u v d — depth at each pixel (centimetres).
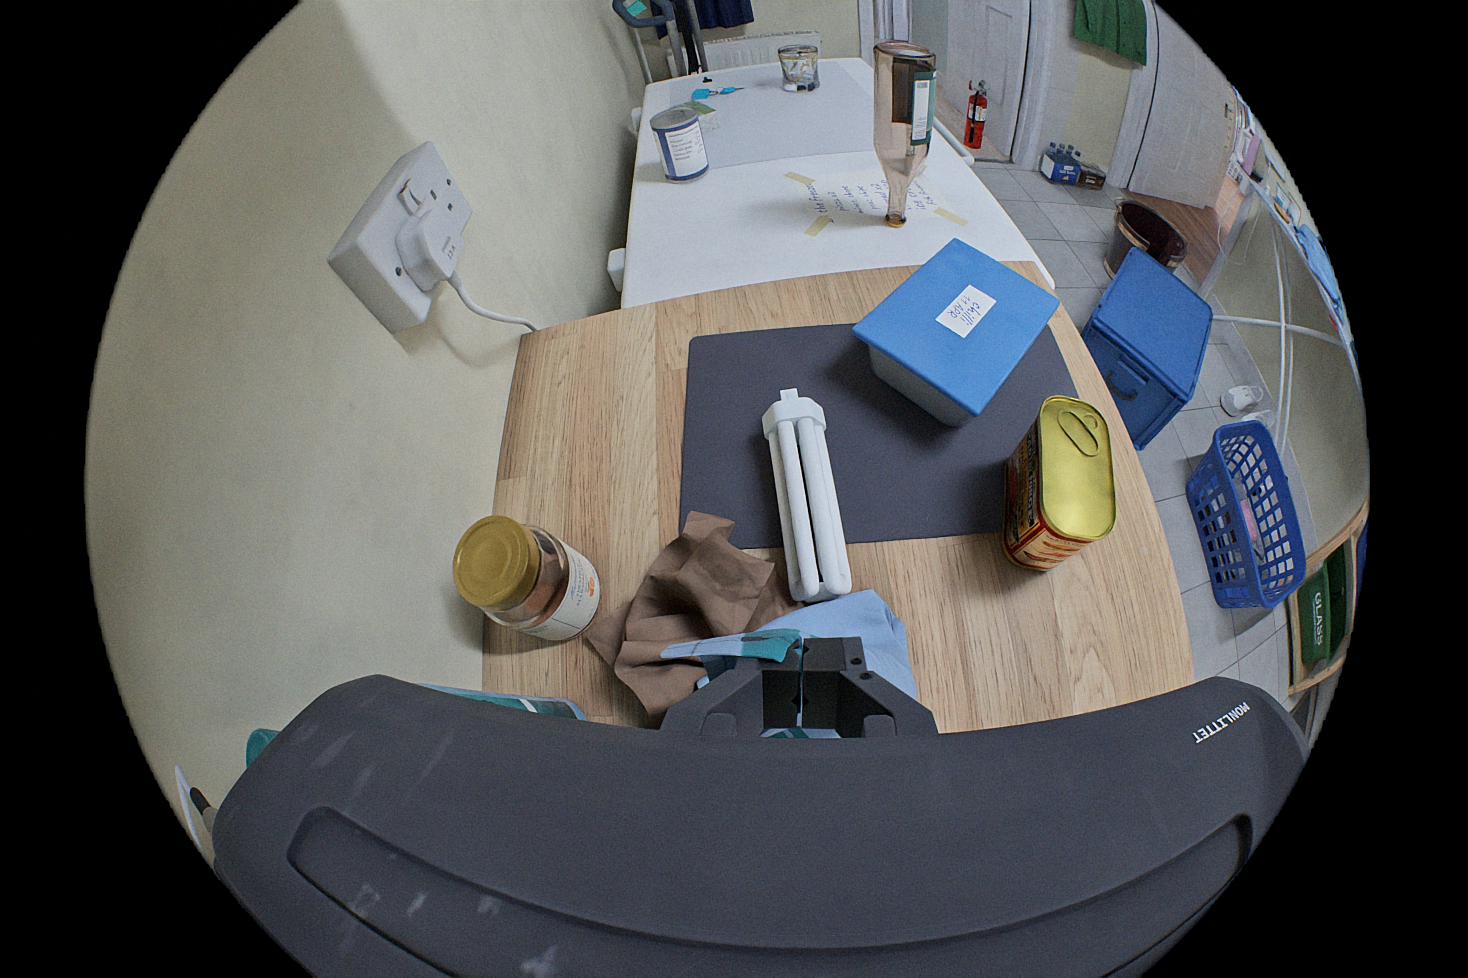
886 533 35.0
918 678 30.5
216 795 8.6
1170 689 25.2
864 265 55.1
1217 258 119.8
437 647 30.8
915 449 37.4
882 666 17.6
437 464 34.5
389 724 6.8
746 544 36.5
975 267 37.7
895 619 31.9
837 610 32.1
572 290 68.1
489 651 36.0
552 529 39.8
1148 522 31.2
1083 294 150.4
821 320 44.6
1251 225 86.8
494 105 43.1
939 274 37.8
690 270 59.1
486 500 41.1
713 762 6.6
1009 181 185.3
